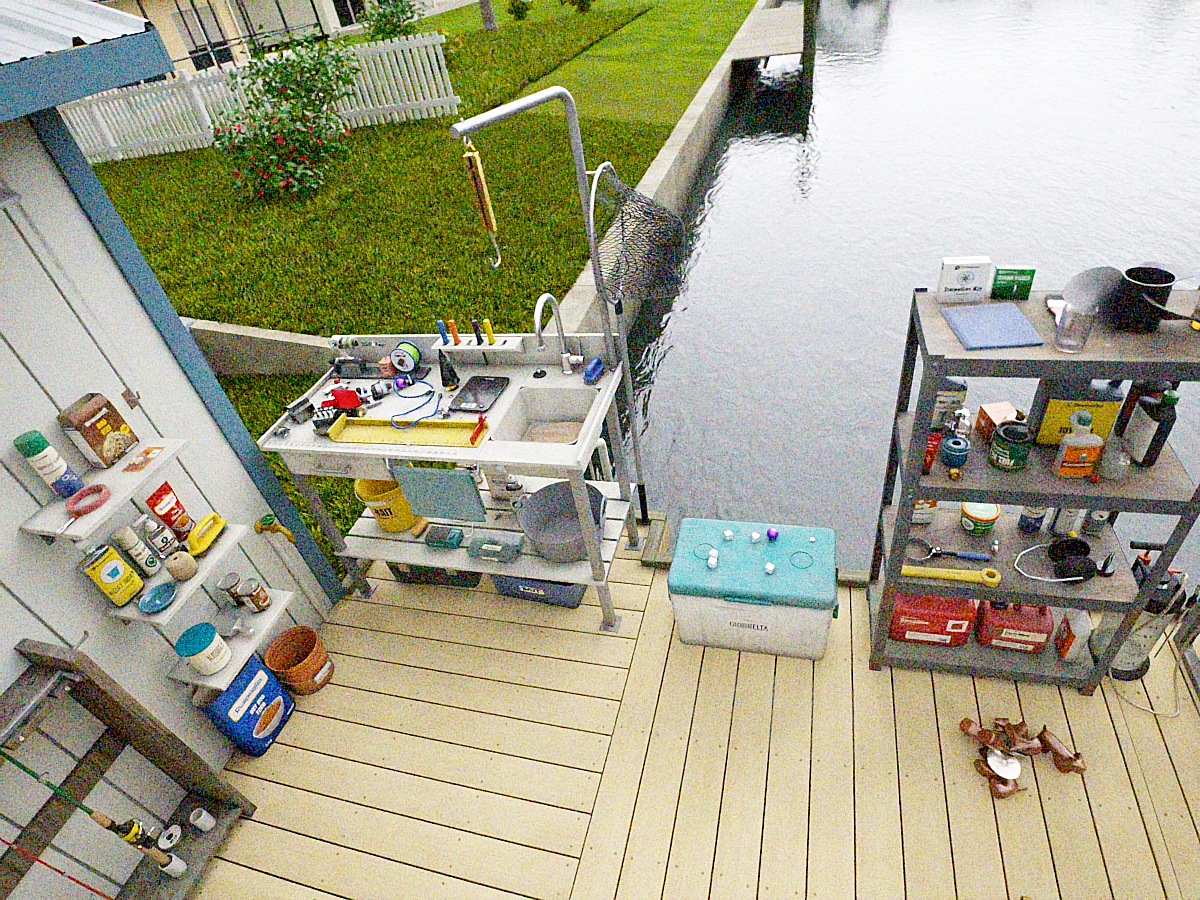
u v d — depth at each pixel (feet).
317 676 8.341
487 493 9.679
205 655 6.806
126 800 6.652
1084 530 6.686
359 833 7.012
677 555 7.845
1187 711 6.677
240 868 6.881
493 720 7.852
